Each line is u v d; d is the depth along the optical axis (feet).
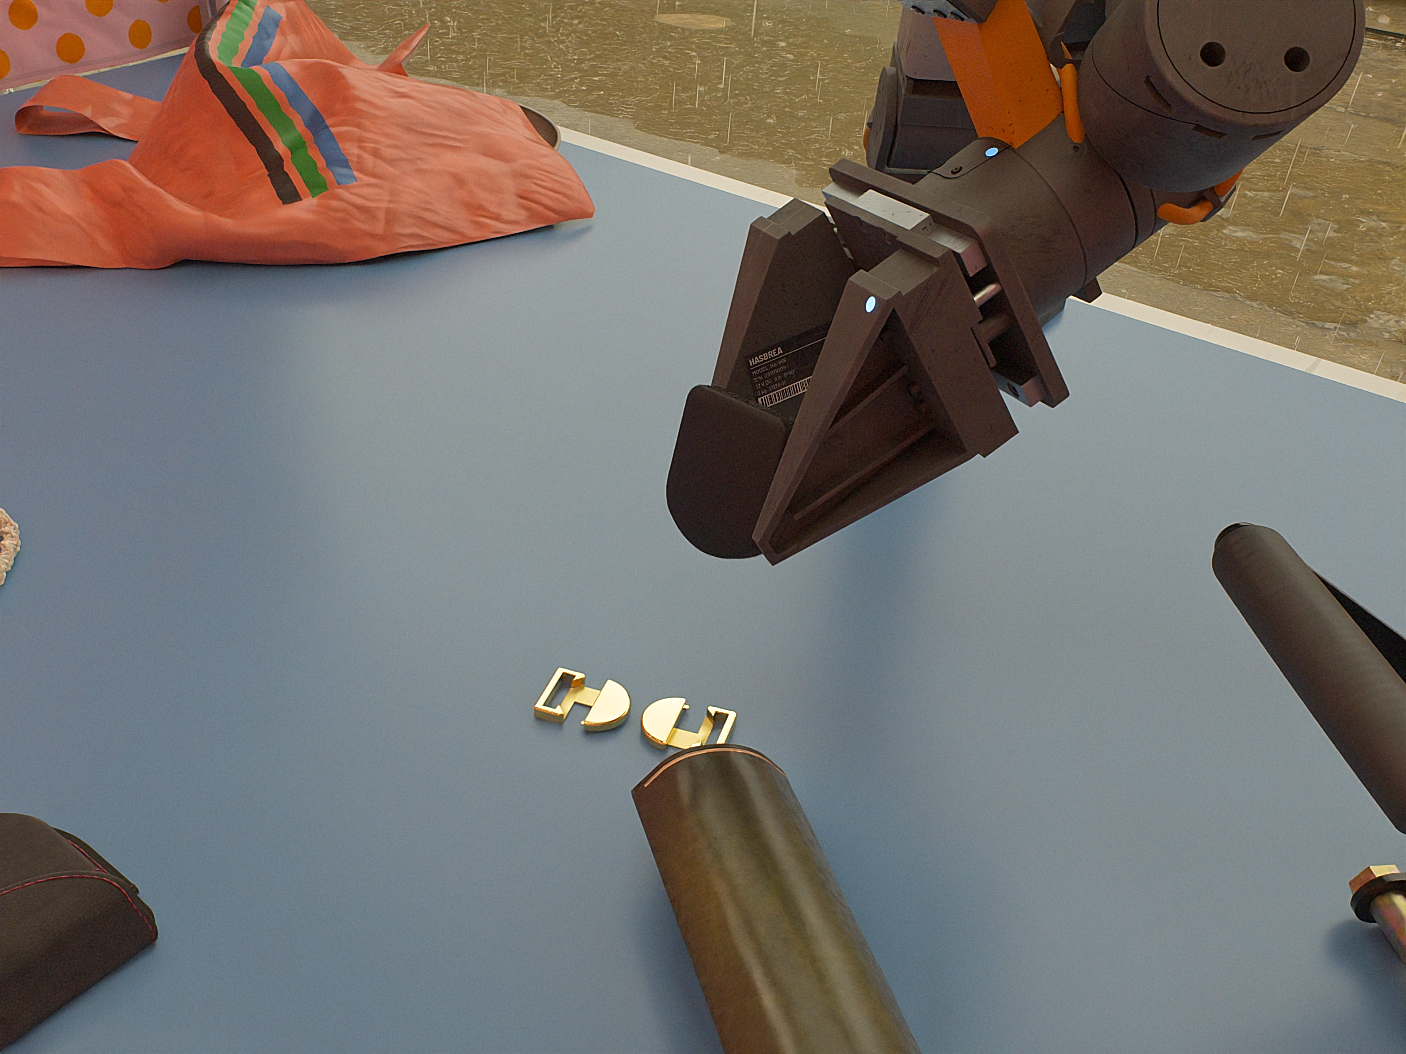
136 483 2.035
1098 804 1.589
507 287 2.686
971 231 1.270
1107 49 1.235
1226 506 2.155
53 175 2.616
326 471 2.092
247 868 1.440
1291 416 2.420
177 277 2.639
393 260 2.763
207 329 2.464
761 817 1.356
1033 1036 1.322
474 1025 1.297
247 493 2.030
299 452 2.133
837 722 1.682
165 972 1.327
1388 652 1.266
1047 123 1.384
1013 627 1.862
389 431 2.202
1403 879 1.411
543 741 1.625
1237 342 2.687
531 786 1.562
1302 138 12.224
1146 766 1.648
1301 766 1.663
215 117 2.845
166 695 1.655
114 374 2.307
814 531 1.399
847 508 1.397
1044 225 1.364
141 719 1.617
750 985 1.196
